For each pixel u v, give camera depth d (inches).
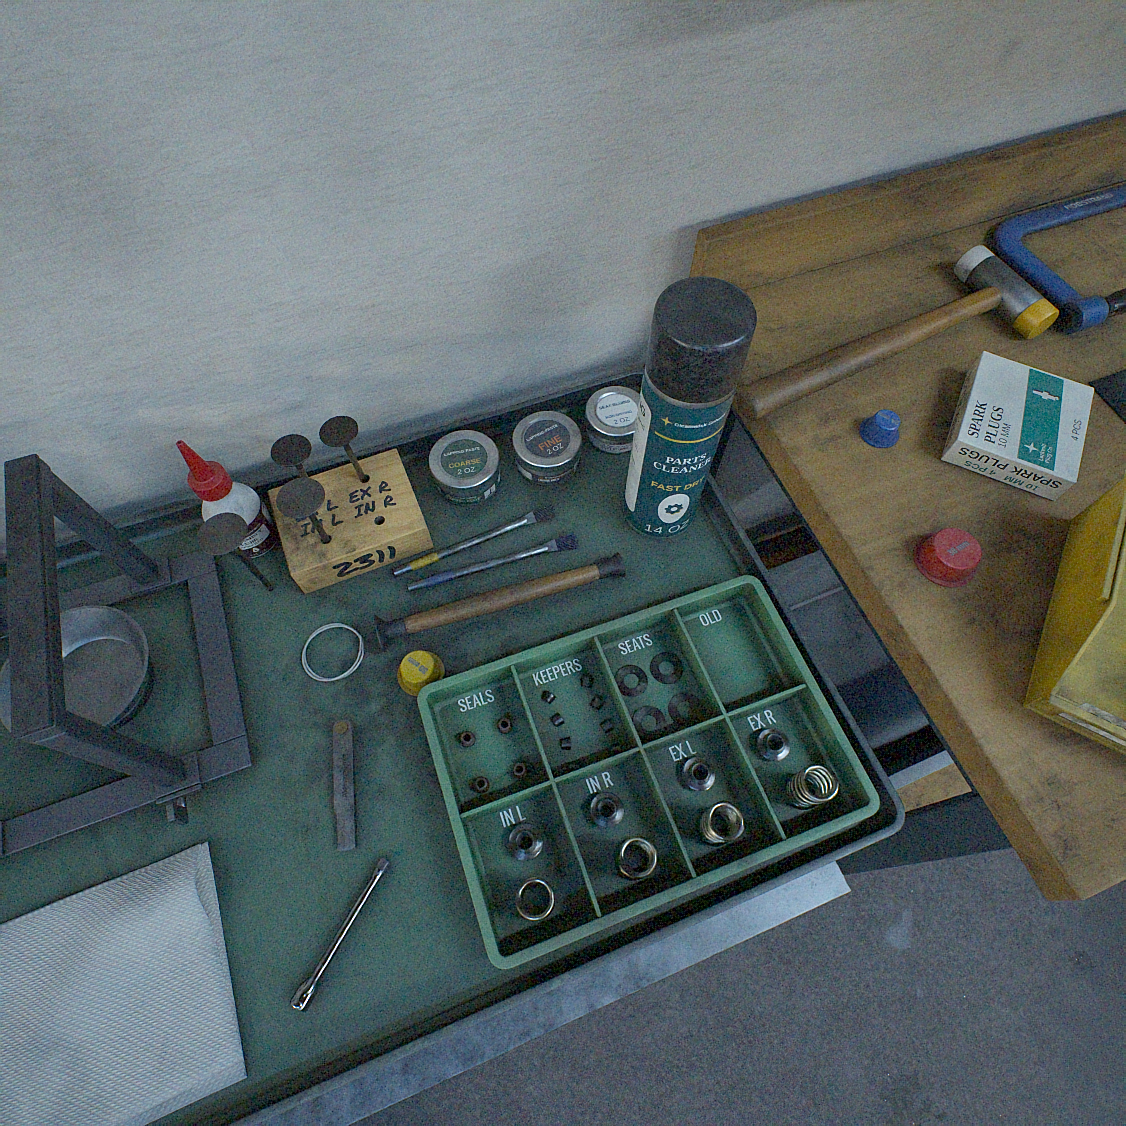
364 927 19.06
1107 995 45.96
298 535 22.97
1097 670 19.06
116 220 17.30
